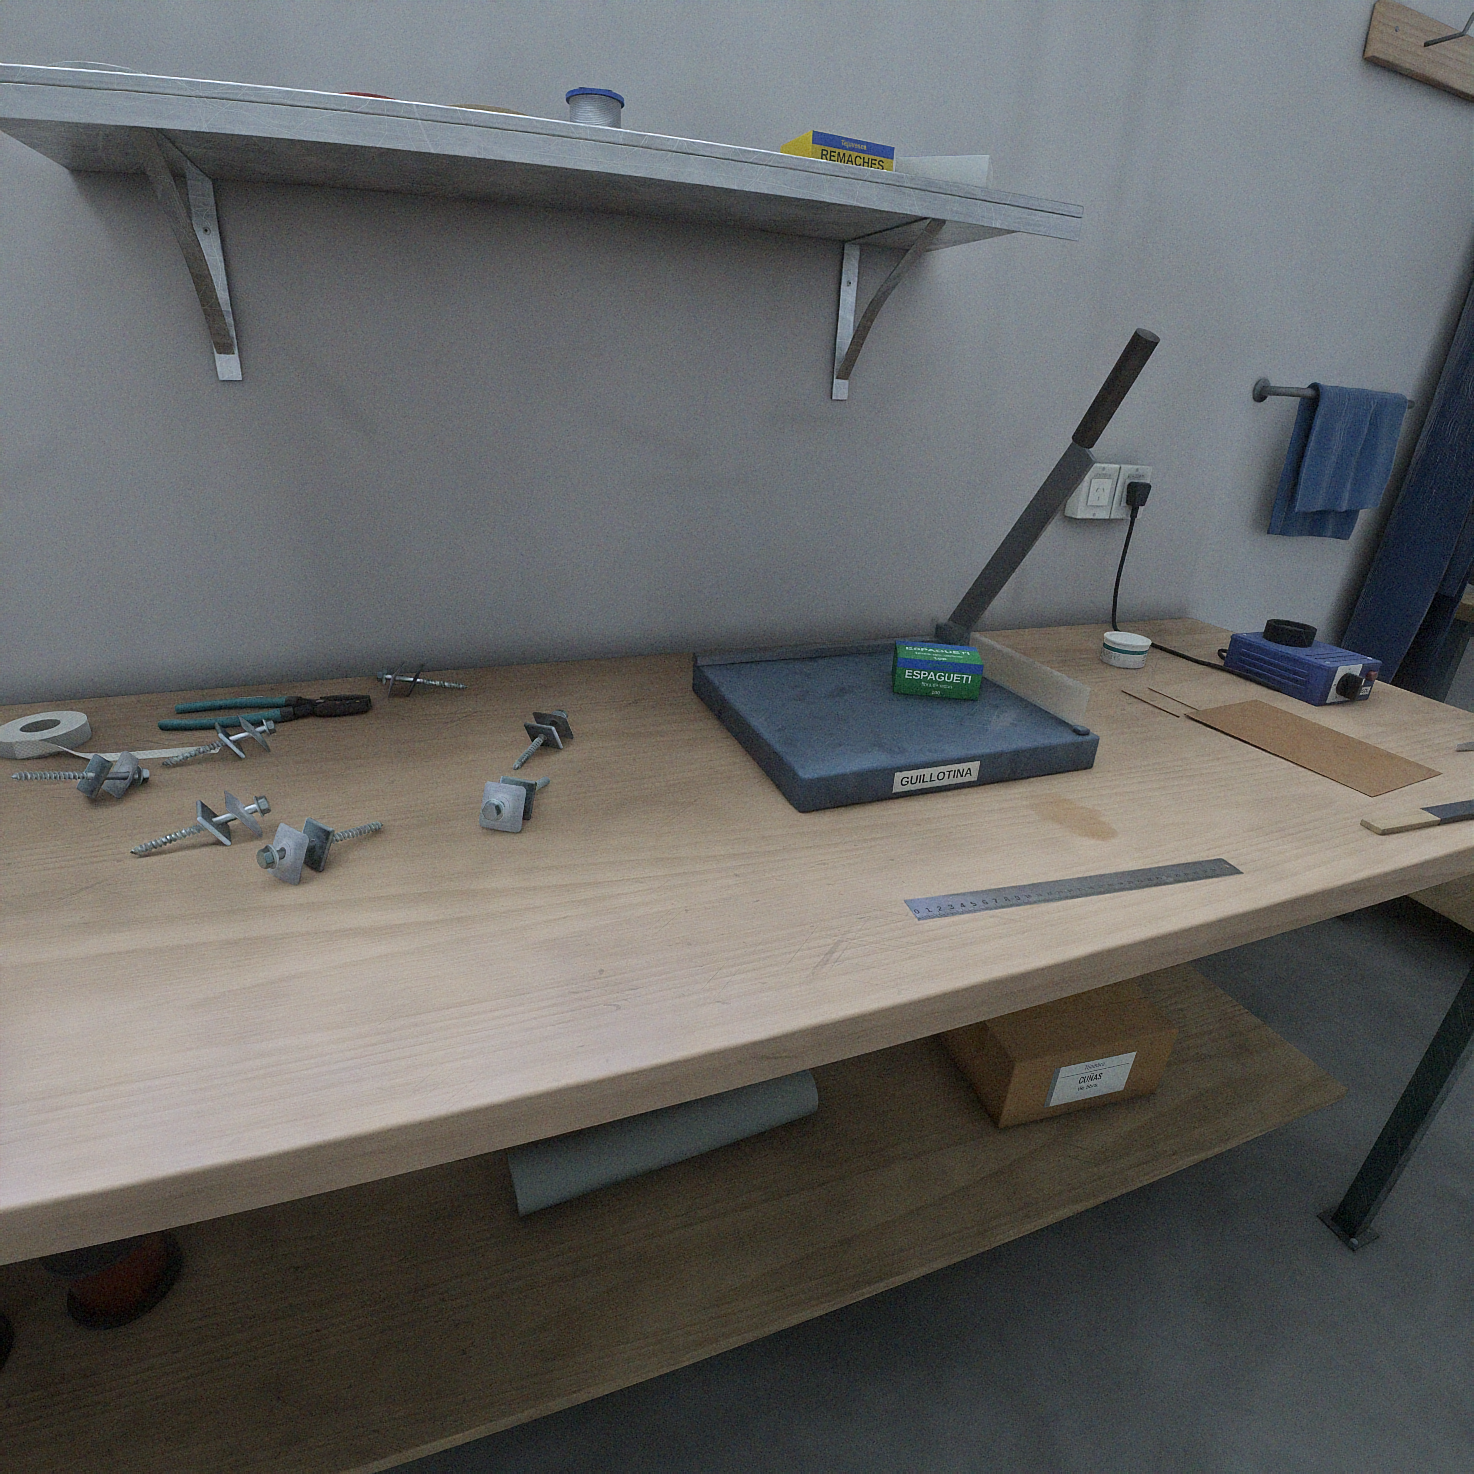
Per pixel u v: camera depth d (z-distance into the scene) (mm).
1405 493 1542
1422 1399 1036
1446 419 1469
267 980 509
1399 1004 1798
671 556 1118
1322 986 1852
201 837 660
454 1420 818
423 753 828
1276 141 1187
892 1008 518
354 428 919
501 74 831
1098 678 1154
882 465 1176
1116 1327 1133
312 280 847
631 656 1157
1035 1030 1207
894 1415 1023
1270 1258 1233
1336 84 1183
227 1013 480
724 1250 1011
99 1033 458
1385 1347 1103
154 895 584
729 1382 1054
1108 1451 986
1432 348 1484
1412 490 1530
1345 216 1289
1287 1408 1031
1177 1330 1129
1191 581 1495
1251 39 1106
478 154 616
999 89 1016
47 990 486
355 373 897
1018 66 1012
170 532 893
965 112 1014
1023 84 1024
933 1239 1035
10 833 649
